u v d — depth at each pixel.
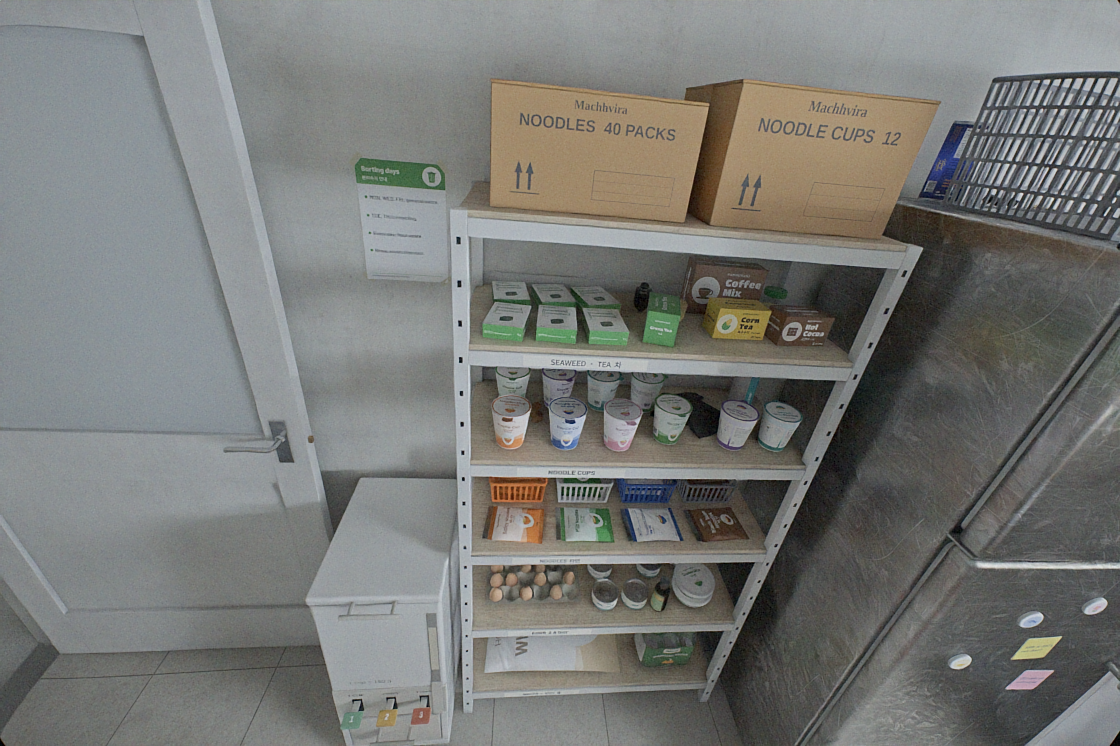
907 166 0.831
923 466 0.913
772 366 0.969
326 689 1.612
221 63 0.855
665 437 1.137
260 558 1.496
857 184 0.838
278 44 0.940
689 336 1.027
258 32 0.928
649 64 1.006
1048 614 0.906
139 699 1.550
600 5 0.948
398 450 1.478
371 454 1.478
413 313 1.251
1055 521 0.762
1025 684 1.046
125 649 1.655
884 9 0.993
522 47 0.973
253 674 1.636
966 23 1.018
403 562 1.188
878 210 0.867
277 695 1.586
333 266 1.170
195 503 1.363
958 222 0.863
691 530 1.322
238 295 1.047
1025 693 1.072
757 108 0.759
